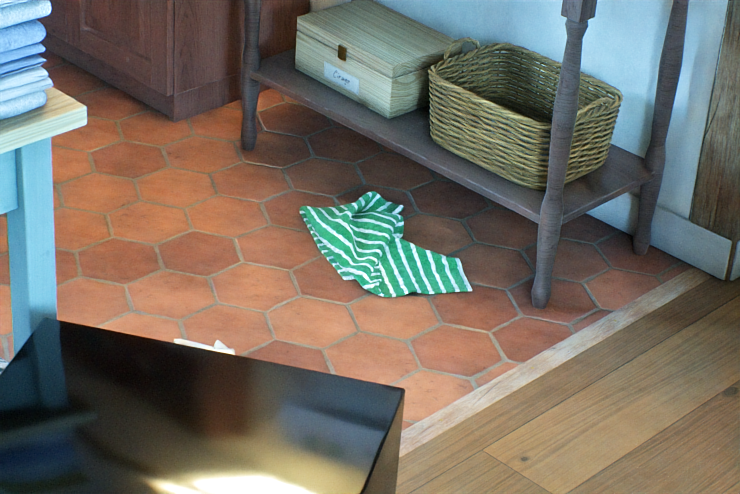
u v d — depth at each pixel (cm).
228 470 195.5
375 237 341.2
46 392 206.0
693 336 323.3
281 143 381.2
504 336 319.2
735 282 341.5
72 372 209.9
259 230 347.4
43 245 224.8
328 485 194.4
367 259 334.9
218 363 213.7
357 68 352.9
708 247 341.3
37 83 212.2
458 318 323.6
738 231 335.8
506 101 355.0
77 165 366.4
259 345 311.5
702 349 319.7
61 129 214.9
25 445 196.9
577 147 326.9
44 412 202.6
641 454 290.4
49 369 210.1
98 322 314.7
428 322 321.7
